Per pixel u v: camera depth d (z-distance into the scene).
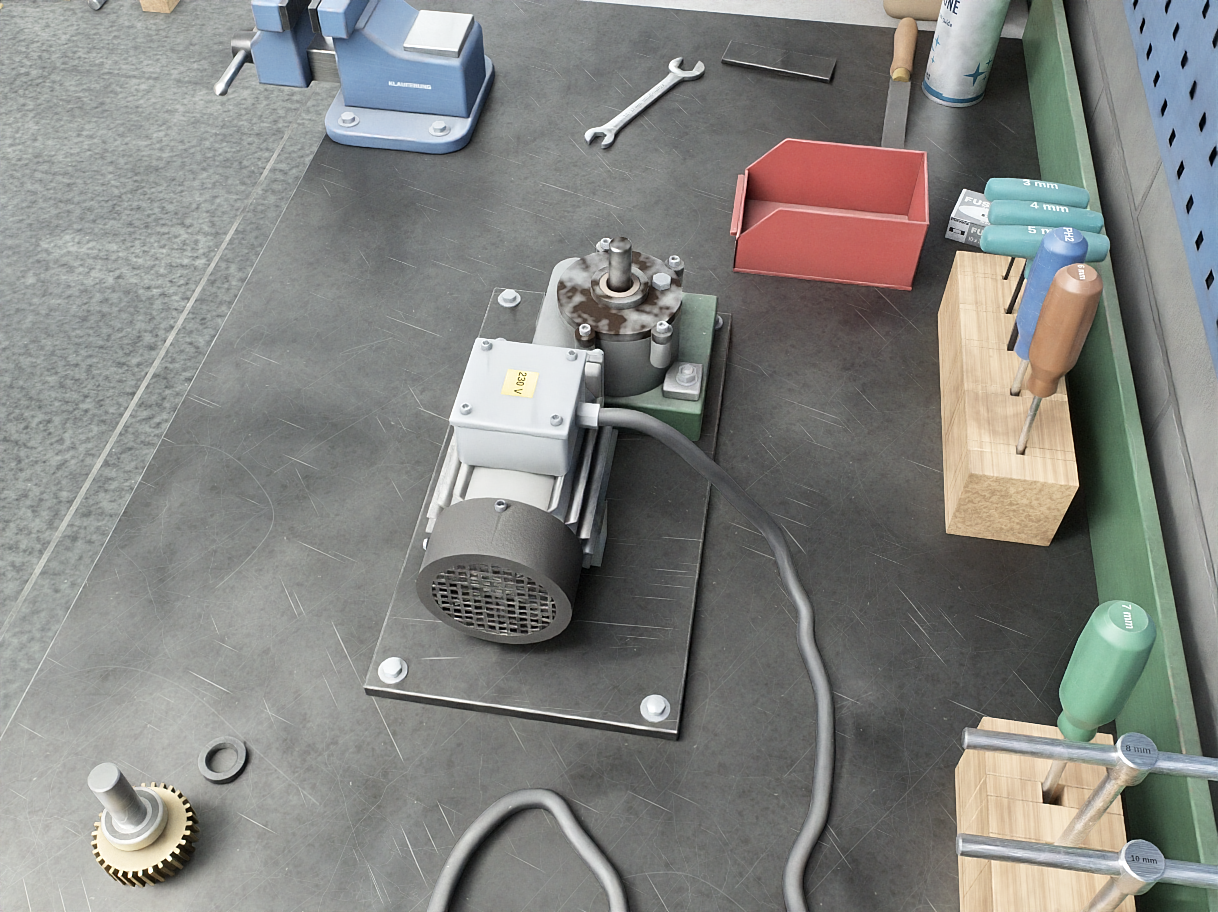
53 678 0.784
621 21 1.333
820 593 0.832
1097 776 0.667
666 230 1.092
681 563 0.833
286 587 0.832
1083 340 0.736
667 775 0.742
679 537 0.848
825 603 0.826
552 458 0.723
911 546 0.859
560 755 0.750
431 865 0.704
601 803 0.730
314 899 0.690
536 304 1.008
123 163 2.641
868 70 1.271
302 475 0.898
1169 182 0.813
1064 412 0.849
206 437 0.923
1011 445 0.828
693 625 0.814
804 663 0.795
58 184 2.590
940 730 0.763
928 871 0.703
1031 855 0.501
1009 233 0.813
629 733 0.758
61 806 0.726
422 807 0.727
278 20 1.103
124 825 0.662
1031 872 0.631
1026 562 0.850
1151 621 0.546
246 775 0.740
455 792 0.734
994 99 1.237
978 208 1.075
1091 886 0.626
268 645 0.801
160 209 2.535
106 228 2.493
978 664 0.795
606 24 1.329
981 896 0.645
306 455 0.911
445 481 0.752
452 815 0.724
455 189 1.130
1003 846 0.504
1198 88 0.781
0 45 2.957
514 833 0.717
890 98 1.215
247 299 1.027
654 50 1.294
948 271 1.058
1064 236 0.755
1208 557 0.730
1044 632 0.812
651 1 1.402
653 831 0.718
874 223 0.991
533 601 0.756
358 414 0.940
